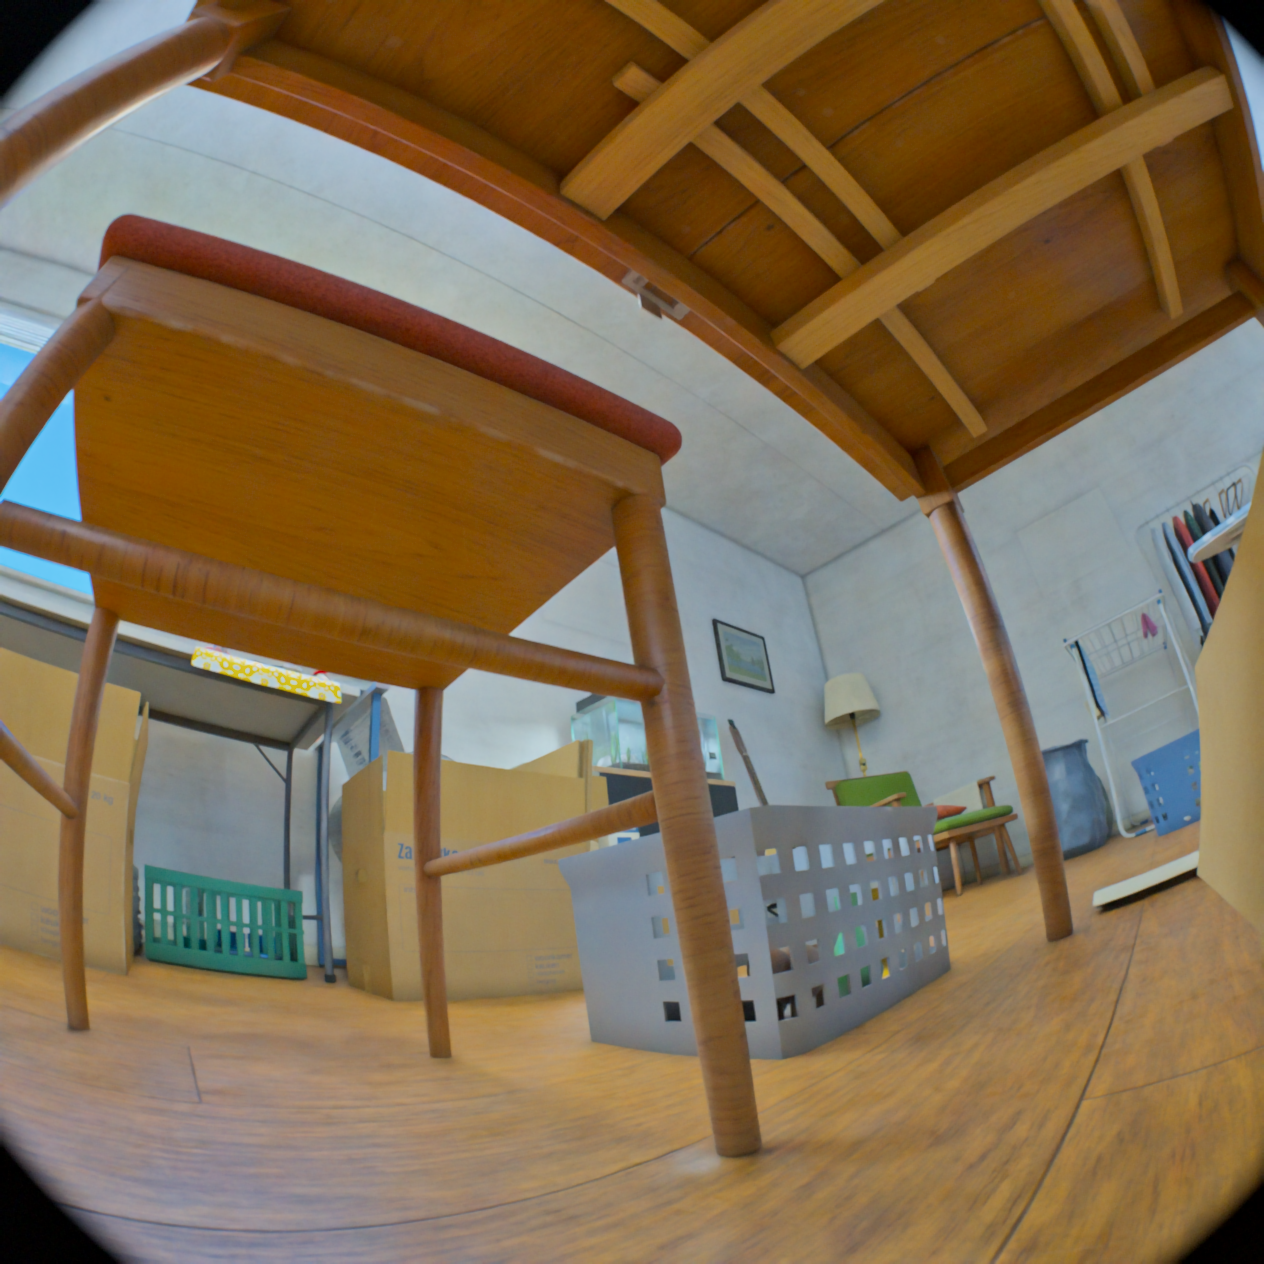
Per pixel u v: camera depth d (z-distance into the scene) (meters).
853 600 4.593
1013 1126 0.164
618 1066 0.447
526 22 0.322
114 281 0.189
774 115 0.404
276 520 0.360
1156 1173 0.076
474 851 0.475
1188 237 0.464
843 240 0.559
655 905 0.545
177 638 1.672
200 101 1.208
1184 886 0.507
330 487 0.344
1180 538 2.493
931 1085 0.255
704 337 0.679
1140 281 0.553
